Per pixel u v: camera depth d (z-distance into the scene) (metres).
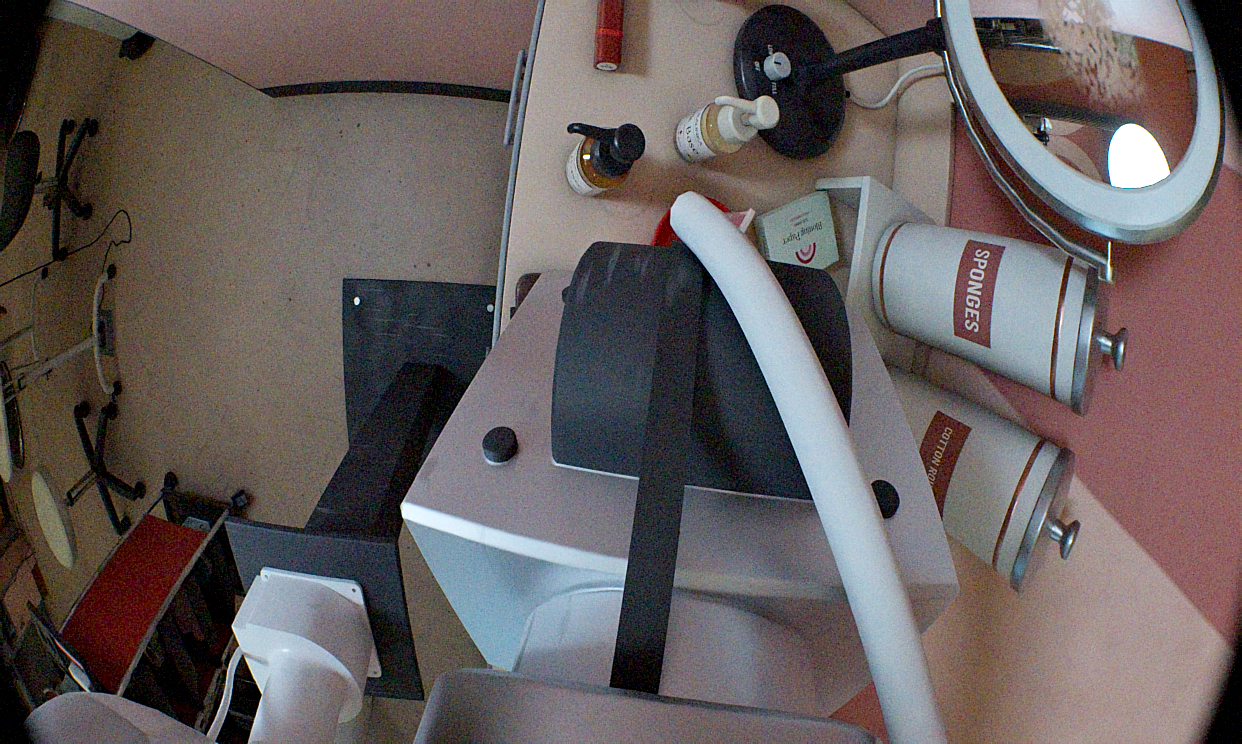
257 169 0.782
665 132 0.323
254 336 0.897
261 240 0.841
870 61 0.235
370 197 0.924
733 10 0.305
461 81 0.822
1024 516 0.173
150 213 0.643
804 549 0.054
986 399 0.303
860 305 0.332
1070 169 0.106
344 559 0.341
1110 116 0.069
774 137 0.332
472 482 0.063
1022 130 0.127
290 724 0.210
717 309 0.061
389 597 0.365
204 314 0.815
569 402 0.063
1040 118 0.114
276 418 0.974
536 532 0.057
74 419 0.579
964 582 0.302
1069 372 0.151
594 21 0.281
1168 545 0.081
